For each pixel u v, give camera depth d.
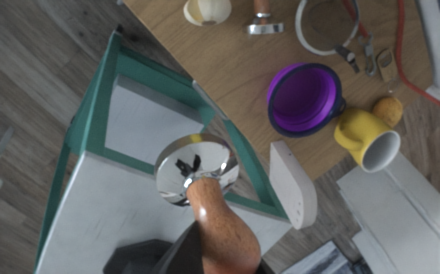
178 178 0.195
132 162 0.518
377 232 1.560
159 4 0.379
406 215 1.504
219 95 0.476
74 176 0.467
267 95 0.477
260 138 0.542
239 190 1.757
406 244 1.406
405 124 1.828
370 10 0.451
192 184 0.191
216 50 0.434
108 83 0.695
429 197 1.320
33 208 1.480
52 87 1.171
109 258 0.595
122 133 1.012
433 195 1.310
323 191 1.963
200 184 0.189
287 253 2.287
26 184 1.388
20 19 0.980
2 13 0.942
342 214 2.186
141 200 0.527
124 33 1.136
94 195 0.497
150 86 1.054
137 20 1.121
